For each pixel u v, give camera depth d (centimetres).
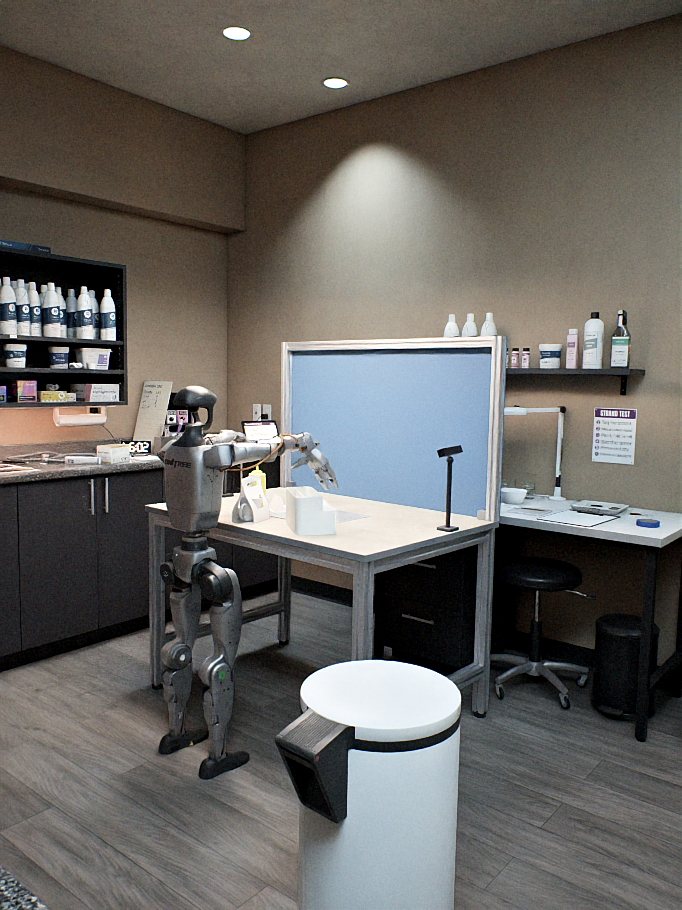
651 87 315.7
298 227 447.4
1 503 321.4
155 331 448.8
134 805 233.0
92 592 360.1
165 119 422.5
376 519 290.5
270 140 457.2
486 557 290.3
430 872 148.3
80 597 355.2
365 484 337.9
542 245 351.0
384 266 409.3
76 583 352.9
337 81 382.8
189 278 465.7
